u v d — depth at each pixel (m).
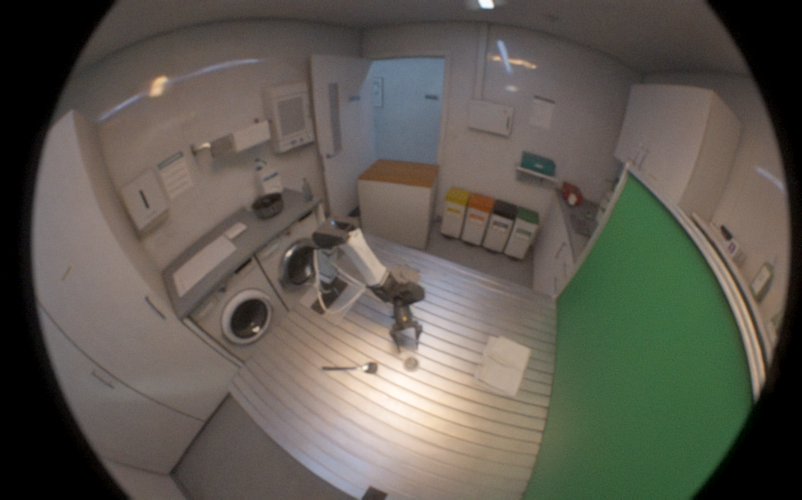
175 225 0.918
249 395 0.504
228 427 0.832
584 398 0.369
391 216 2.301
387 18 1.386
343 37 1.593
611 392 0.282
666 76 0.478
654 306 0.260
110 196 0.321
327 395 0.569
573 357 0.536
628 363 0.275
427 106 3.159
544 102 1.533
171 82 0.510
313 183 2.169
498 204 2.241
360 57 1.958
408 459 0.426
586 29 0.693
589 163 1.627
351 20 1.357
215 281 0.872
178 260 0.945
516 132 1.849
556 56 1.195
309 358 0.663
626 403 0.214
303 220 1.527
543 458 0.352
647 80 0.745
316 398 0.563
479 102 1.751
